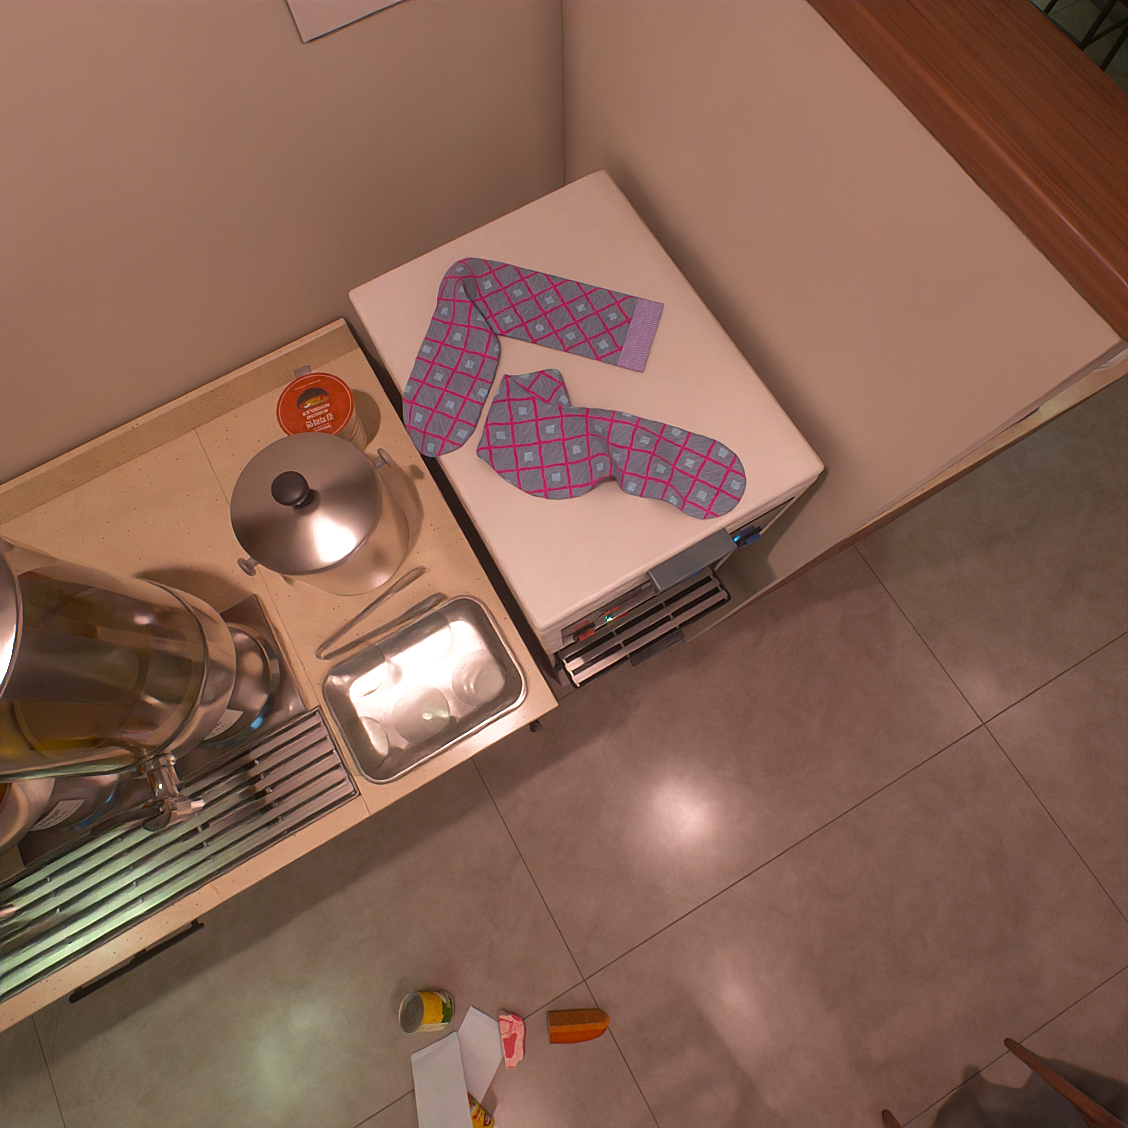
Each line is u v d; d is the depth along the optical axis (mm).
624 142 702
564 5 672
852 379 559
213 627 658
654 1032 1490
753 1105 1449
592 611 646
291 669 833
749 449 634
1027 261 369
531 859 1593
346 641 841
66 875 776
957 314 429
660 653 1716
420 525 880
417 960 1541
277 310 836
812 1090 1453
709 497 620
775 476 626
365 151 707
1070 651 1691
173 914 761
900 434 539
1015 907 1538
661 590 607
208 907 762
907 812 1599
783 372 649
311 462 722
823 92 436
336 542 702
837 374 574
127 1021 1523
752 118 509
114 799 779
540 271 694
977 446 539
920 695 1671
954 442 489
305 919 1571
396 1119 1459
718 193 597
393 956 1545
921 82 368
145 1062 1500
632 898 1564
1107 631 1702
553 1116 1453
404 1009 1437
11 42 484
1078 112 354
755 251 591
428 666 829
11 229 594
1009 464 1830
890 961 1516
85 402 807
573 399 653
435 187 795
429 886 1583
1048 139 350
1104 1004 1482
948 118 364
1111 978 1495
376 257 844
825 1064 1465
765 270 592
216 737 765
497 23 659
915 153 398
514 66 710
